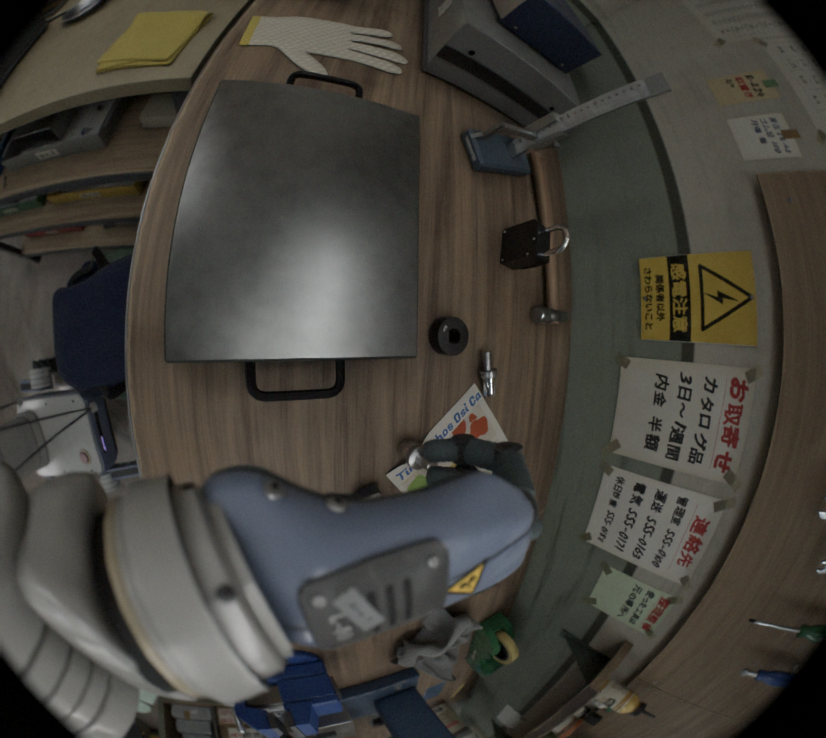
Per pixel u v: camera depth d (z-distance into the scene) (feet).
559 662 1.005
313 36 0.620
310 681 0.637
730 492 0.559
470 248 1.036
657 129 0.755
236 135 0.503
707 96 0.417
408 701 0.883
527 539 0.274
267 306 0.601
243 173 0.533
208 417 0.660
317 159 0.615
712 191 0.612
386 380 0.910
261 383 0.730
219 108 0.461
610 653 0.748
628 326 1.110
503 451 0.444
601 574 1.025
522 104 0.980
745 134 0.337
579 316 1.367
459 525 0.230
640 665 0.542
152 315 0.566
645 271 0.998
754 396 0.534
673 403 0.883
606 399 1.211
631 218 1.031
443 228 0.973
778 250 0.364
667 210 0.848
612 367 1.189
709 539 0.576
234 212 0.538
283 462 0.768
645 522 0.899
